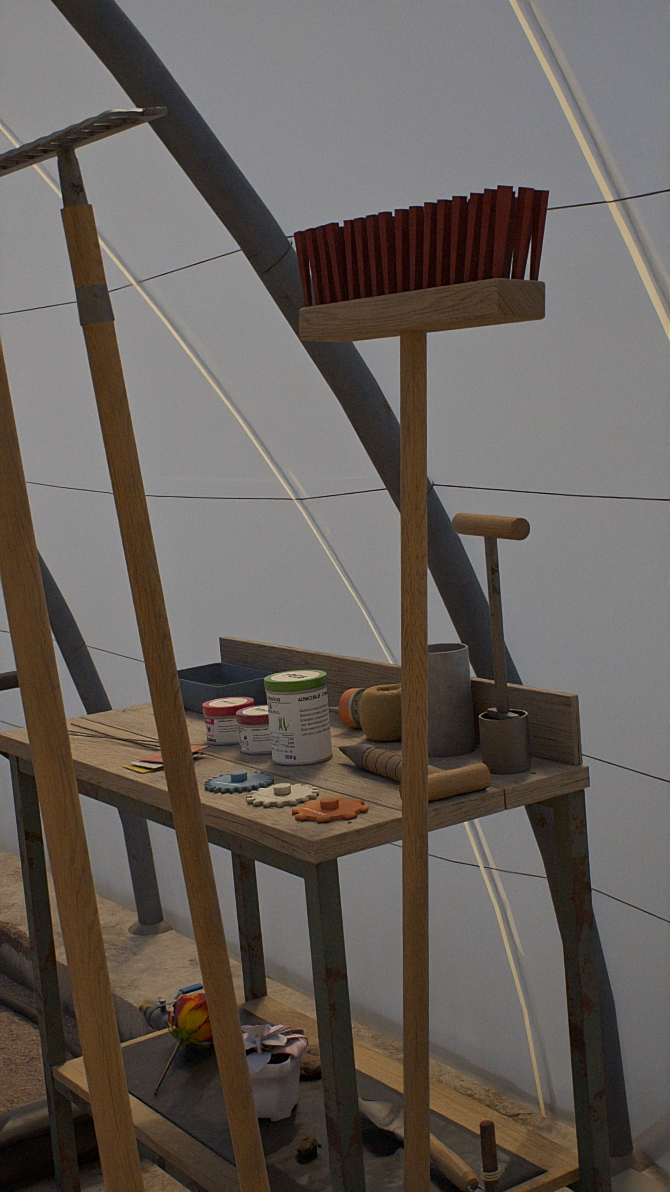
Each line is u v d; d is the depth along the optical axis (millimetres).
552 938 2667
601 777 2391
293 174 2036
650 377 1808
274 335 2351
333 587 2702
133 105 2156
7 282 2847
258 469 2648
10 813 4636
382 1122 2295
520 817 2612
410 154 1838
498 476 2176
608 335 1813
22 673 1406
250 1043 2367
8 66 2264
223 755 2280
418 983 1665
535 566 2241
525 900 2689
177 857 3816
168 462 2893
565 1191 2546
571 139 1635
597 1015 2104
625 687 2230
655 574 2036
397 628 2620
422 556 1629
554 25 1536
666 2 1434
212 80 1999
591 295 1787
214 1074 2525
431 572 2363
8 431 1373
